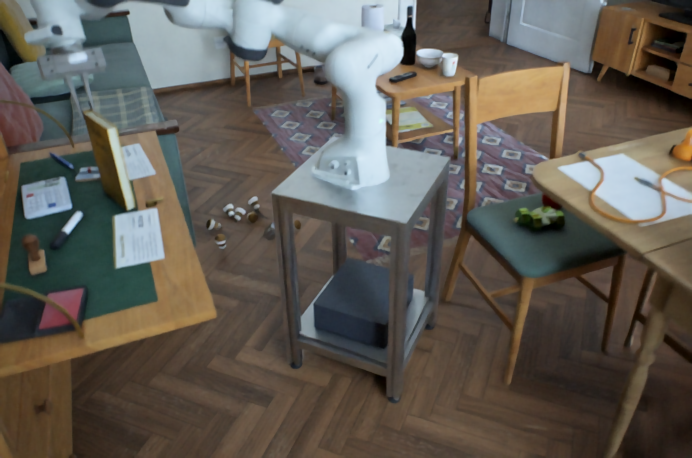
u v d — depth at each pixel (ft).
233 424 5.720
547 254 5.499
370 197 5.073
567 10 14.310
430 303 6.515
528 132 11.435
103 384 6.166
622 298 7.238
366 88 4.727
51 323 3.354
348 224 4.985
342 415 5.797
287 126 11.760
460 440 5.539
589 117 12.023
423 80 9.466
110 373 6.295
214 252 8.156
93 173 4.929
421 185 5.242
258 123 11.954
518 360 6.388
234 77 13.666
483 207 6.232
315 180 5.342
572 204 4.465
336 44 4.925
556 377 6.179
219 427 5.693
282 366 6.353
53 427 4.547
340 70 4.530
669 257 3.876
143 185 4.811
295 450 5.467
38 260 3.843
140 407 5.907
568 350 6.507
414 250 8.143
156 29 12.811
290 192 5.162
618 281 5.967
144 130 6.821
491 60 15.263
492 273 7.687
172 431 5.660
